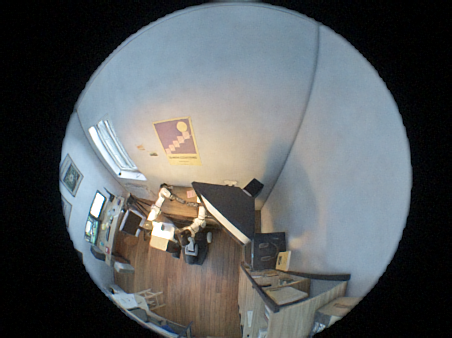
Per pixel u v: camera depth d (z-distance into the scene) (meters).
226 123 0.917
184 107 0.781
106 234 0.984
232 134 1.005
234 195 0.819
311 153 0.722
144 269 1.309
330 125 0.476
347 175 0.377
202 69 0.535
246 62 0.496
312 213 0.662
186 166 1.379
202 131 0.983
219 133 1.000
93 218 0.841
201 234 1.832
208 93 0.699
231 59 0.481
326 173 0.553
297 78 0.532
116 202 1.489
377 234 0.129
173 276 1.392
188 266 1.585
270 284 0.646
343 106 0.326
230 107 0.797
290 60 0.426
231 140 1.059
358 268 0.146
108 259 0.680
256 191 0.950
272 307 0.181
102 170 1.336
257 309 0.335
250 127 0.937
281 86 0.615
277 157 1.193
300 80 0.538
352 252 0.232
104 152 1.177
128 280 0.933
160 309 0.730
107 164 1.366
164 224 0.946
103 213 1.245
